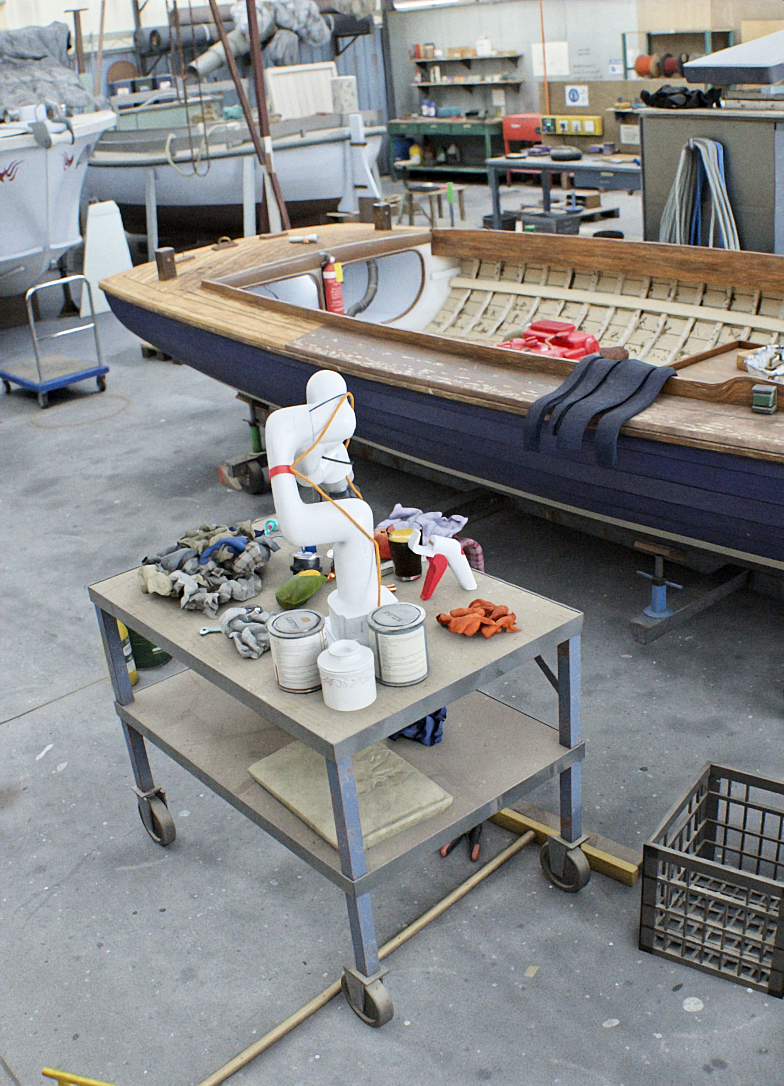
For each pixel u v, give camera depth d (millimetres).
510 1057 2224
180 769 3271
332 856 2212
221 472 5314
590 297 5364
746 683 3425
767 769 3023
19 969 2548
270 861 2867
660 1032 2241
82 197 13877
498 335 5644
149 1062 2274
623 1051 2206
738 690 3394
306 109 10100
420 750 2520
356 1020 2354
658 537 3273
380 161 16667
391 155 15602
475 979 2437
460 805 2328
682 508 2997
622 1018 2289
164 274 5225
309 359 3887
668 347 5051
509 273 5741
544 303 5576
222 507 5088
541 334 4633
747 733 3186
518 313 5650
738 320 4825
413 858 2225
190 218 10516
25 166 7250
